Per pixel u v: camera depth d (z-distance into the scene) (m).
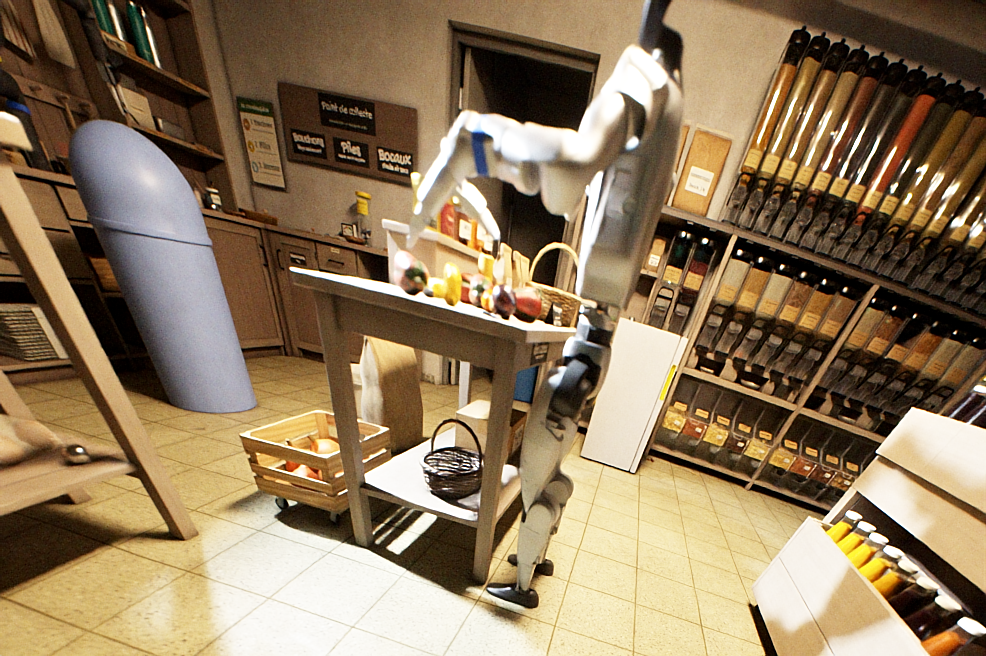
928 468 0.957
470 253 1.087
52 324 0.703
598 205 0.596
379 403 1.497
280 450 1.128
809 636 1.130
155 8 1.733
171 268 1.449
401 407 1.559
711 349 2.675
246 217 2.440
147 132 1.806
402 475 1.255
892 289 2.033
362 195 2.388
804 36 1.527
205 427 1.735
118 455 0.959
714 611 1.520
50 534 1.017
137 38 1.645
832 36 1.622
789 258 2.090
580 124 3.325
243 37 2.033
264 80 2.158
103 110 1.696
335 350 0.857
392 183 2.418
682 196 2.032
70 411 1.581
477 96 2.227
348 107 2.162
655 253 2.296
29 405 1.546
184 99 2.009
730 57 1.748
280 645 0.930
